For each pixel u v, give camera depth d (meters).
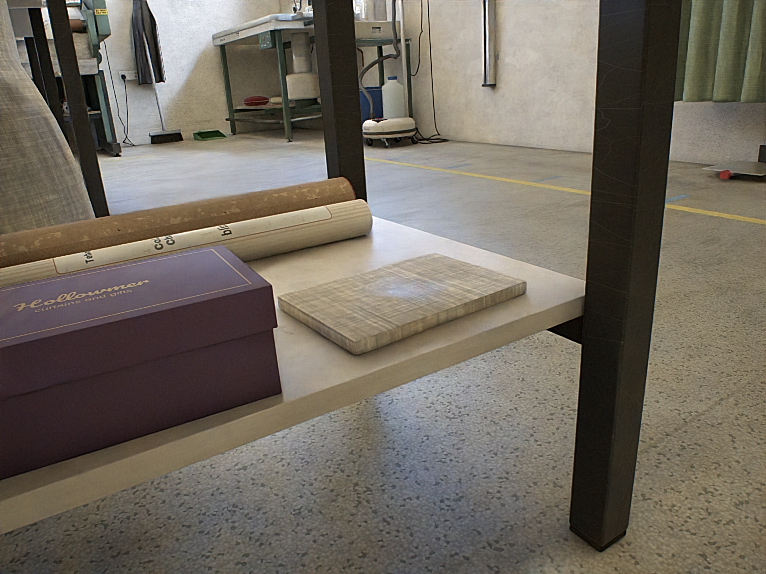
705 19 2.074
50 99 2.001
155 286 0.331
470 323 0.427
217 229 0.584
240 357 0.326
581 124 2.914
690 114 2.424
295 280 0.544
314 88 4.519
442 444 0.686
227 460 0.680
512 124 3.317
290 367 0.378
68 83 1.327
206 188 2.572
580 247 1.394
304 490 0.622
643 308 0.442
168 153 4.197
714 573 0.481
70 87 1.331
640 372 0.465
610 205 0.419
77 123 1.359
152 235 0.591
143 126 5.108
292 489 0.625
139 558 0.540
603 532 0.504
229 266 0.359
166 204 2.269
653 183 0.408
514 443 0.678
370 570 0.513
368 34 3.695
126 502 0.617
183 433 0.312
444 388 0.809
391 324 0.404
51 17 1.273
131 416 0.304
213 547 0.550
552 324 0.453
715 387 0.762
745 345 0.868
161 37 4.995
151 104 5.097
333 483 0.631
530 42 3.061
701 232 1.455
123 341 0.289
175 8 4.993
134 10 4.766
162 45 5.017
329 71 0.722
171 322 0.299
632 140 0.391
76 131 1.362
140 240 0.585
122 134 5.031
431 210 1.869
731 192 1.874
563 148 3.048
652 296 0.445
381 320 0.412
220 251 0.394
